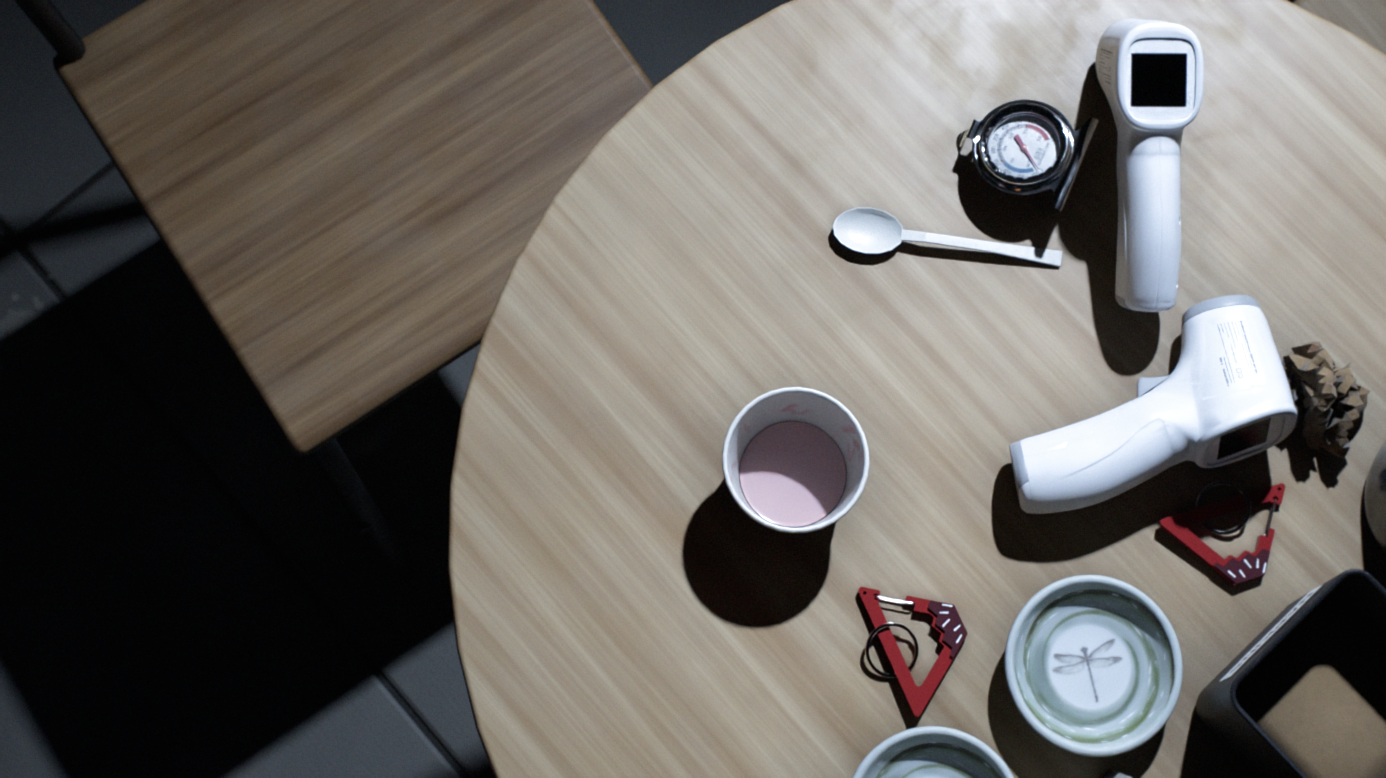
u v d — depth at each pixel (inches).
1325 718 35.51
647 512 38.35
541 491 38.45
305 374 50.41
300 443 49.93
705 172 40.29
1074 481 37.11
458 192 51.79
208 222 51.50
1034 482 37.22
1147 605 37.05
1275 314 39.57
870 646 37.69
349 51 52.86
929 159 40.41
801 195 40.17
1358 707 35.57
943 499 38.48
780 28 41.18
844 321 39.45
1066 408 39.00
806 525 38.11
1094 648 37.38
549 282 39.61
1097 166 40.40
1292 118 40.73
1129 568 38.14
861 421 38.89
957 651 37.44
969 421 38.91
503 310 39.44
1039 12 41.33
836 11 41.29
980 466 38.66
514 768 37.00
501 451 38.66
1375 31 53.30
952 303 39.57
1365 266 39.87
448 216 51.61
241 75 52.64
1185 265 39.84
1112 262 39.84
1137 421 37.35
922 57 41.03
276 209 51.62
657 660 37.57
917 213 40.09
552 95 52.57
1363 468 38.73
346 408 50.17
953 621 37.58
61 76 52.70
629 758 37.07
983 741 37.22
